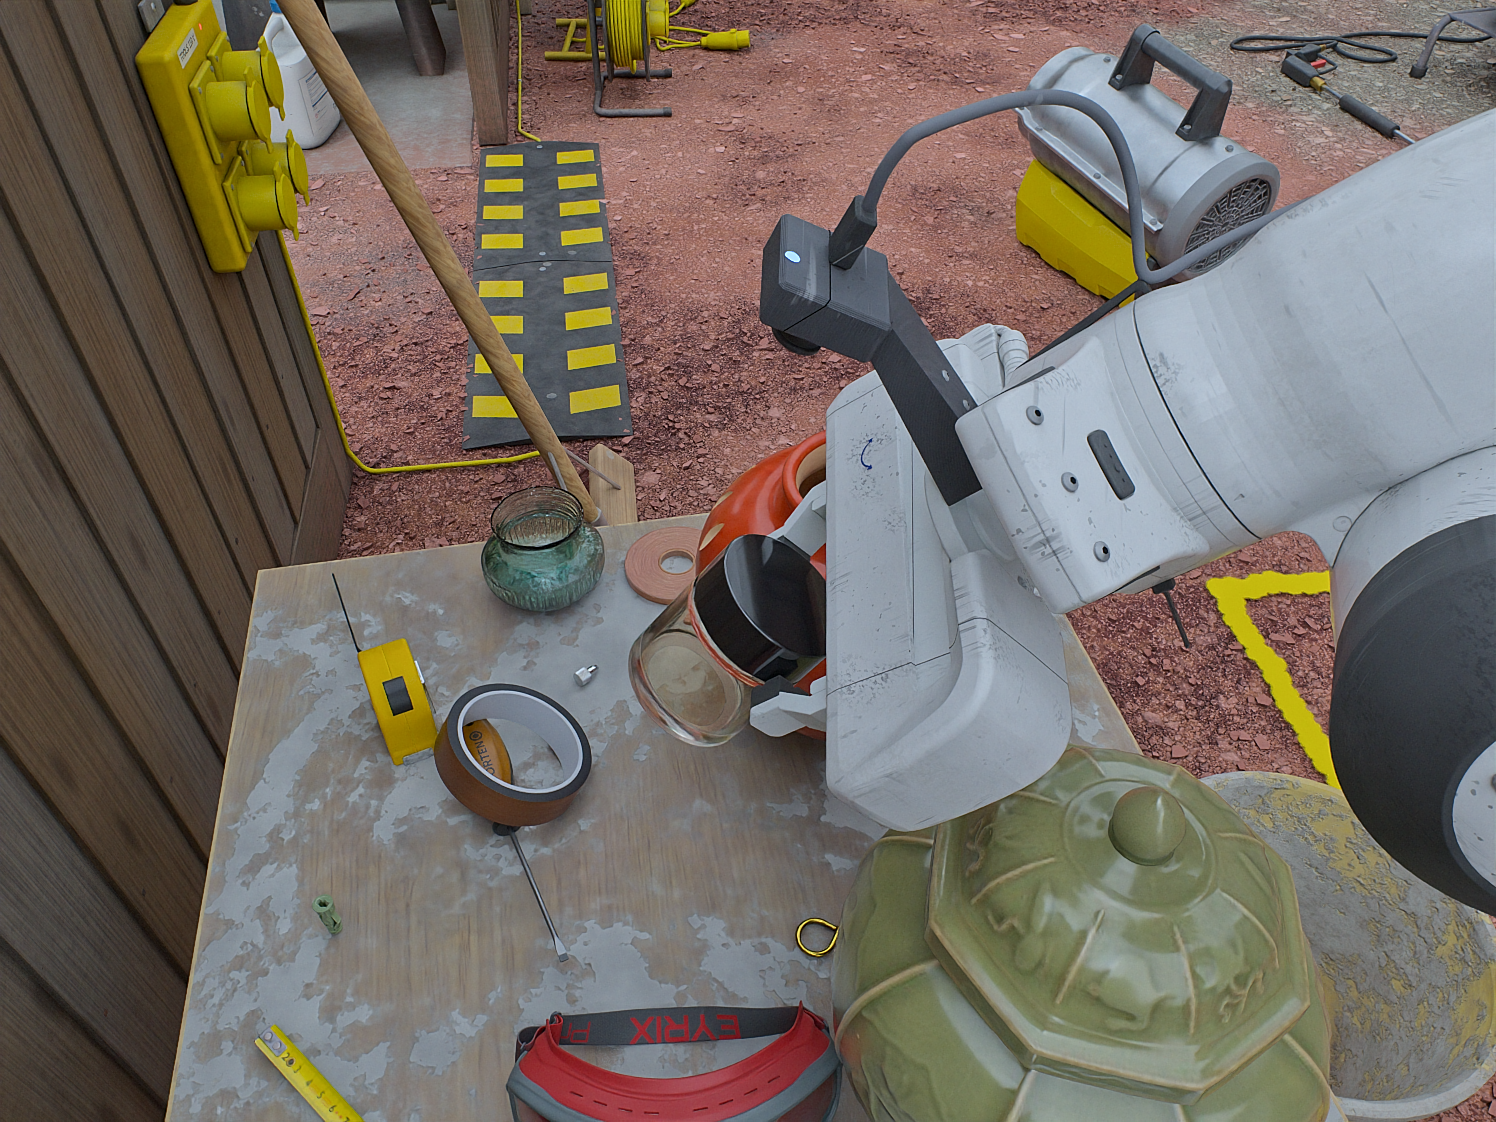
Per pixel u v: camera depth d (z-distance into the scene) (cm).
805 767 71.9
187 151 109.4
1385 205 29.1
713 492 172.0
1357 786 27.4
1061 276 220.7
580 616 81.4
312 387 154.3
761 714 42.2
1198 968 38.4
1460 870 25.6
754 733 73.9
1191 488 32.3
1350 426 30.1
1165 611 154.3
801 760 72.4
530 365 193.7
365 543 162.6
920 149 263.5
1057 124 205.2
